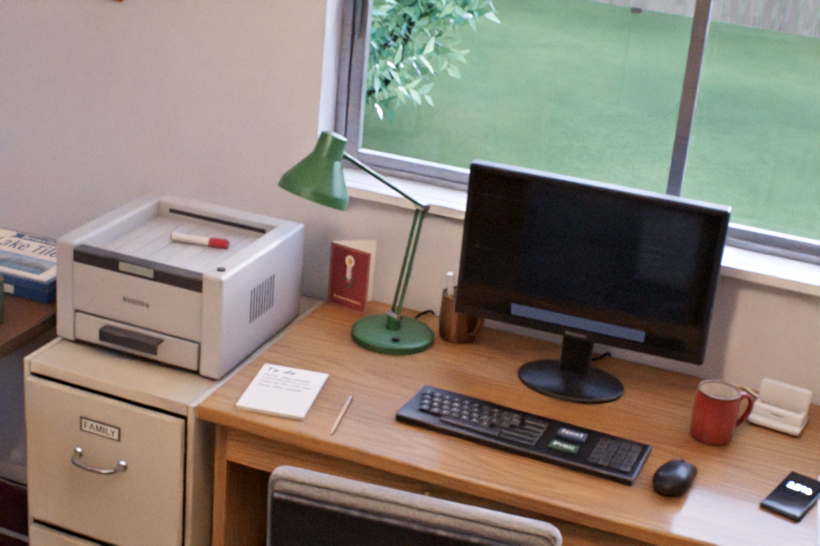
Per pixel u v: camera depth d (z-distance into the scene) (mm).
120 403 2478
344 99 2881
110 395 2672
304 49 2785
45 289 2802
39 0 2990
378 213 2840
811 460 2376
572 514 2163
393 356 2634
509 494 2195
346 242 2813
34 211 3180
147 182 3033
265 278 2623
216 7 2831
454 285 2826
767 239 2669
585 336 2527
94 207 3110
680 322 2454
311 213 2900
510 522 1829
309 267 2944
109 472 2483
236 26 2827
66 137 3078
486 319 2823
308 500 1873
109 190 3079
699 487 2254
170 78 2926
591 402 2514
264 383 2457
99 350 2609
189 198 3004
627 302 2477
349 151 2922
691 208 2380
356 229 2871
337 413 2391
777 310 2584
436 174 2863
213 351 2500
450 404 2422
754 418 2483
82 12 2958
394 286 2880
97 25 2954
